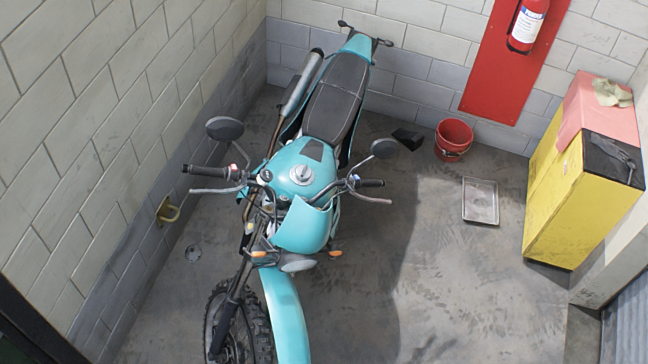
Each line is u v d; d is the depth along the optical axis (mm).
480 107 3264
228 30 2717
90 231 1927
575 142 2479
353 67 2546
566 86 2925
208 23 2445
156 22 1962
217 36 2601
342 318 2679
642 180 2236
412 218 3100
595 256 2613
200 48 2452
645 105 2426
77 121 1643
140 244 2413
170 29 2093
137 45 1879
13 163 1365
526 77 2966
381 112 3600
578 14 2546
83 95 1634
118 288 2284
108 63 1732
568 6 2516
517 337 2659
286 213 1737
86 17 1510
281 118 2511
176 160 2571
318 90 2437
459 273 2889
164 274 2750
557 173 2658
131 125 2024
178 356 2475
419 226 3068
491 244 3022
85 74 1610
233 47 2871
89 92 1664
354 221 3058
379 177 3273
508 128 3335
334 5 3040
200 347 2517
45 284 1677
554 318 2737
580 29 2606
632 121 2490
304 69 2597
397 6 2906
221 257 2846
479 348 2613
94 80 1673
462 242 3019
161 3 1958
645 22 2409
